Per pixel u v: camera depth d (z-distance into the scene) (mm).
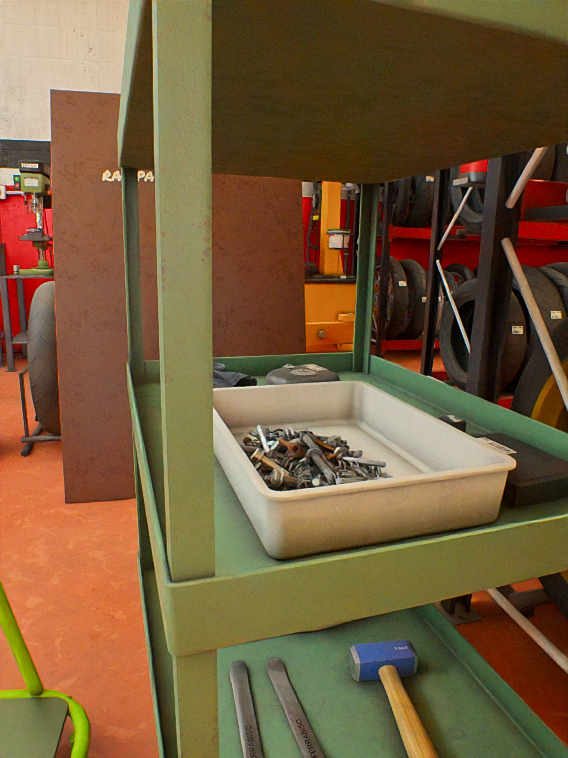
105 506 1537
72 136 1497
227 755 621
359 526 407
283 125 532
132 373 904
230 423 666
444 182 2575
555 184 911
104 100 1514
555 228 2122
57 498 1576
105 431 1559
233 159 736
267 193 1649
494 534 370
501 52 319
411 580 355
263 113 487
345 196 4085
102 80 3476
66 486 1537
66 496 1538
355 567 337
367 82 389
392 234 3616
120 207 1540
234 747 632
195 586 303
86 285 1527
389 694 692
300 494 375
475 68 350
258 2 265
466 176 1968
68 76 3418
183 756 336
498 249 963
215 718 336
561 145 2063
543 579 938
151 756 762
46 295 1819
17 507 1510
